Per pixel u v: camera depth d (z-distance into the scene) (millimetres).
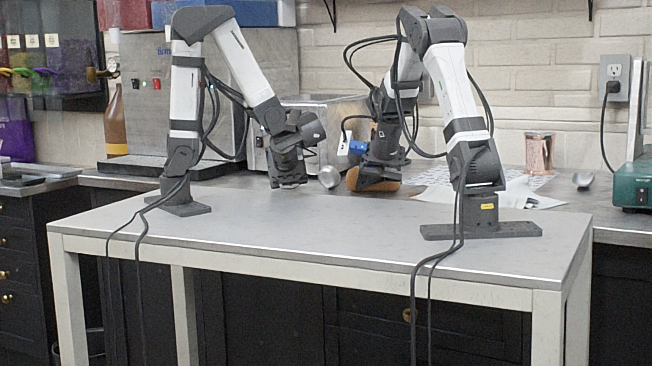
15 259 2659
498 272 1029
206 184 1889
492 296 1036
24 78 2784
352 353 1756
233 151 2025
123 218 1435
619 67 1784
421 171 1961
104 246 1360
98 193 2127
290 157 1559
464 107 1241
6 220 2642
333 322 1760
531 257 1092
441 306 1604
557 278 996
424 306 1626
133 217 1407
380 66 2179
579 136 1907
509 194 1598
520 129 1988
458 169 1202
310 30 2286
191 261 1273
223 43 1461
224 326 1959
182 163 1467
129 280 2137
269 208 1474
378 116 1557
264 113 1502
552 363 1013
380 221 1337
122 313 2169
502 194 1568
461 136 1216
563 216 1326
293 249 1179
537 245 1152
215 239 1256
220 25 1447
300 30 2306
